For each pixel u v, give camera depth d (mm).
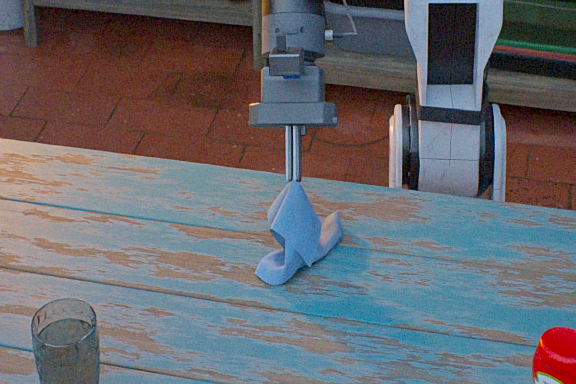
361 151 3656
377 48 3747
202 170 2112
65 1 4040
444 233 1977
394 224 1996
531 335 1802
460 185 2356
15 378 1759
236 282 1902
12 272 1929
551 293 1867
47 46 4130
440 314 1840
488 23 2223
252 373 1760
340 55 3759
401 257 1936
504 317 1832
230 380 1750
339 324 1829
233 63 4021
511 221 1995
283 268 1880
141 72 3996
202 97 3882
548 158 3612
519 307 1846
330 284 1894
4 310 1865
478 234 1973
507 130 3718
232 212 2027
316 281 1900
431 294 1872
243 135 3727
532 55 3611
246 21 3930
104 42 4138
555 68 3628
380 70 3705
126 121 3795
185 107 3843
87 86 3944
